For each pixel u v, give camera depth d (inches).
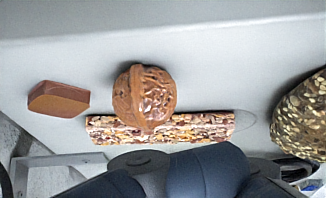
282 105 11.09
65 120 12.96
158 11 8.69
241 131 14.34
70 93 10.65
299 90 10.47
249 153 16.82
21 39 8.84
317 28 8.62
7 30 8.94
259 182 4.35
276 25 8.47
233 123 12.36
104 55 9.38
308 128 10.85
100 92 11.16
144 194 3.95
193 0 8.69
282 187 4.23
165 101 9.45
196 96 11.56
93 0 8.98
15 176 16.20
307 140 11.20
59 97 10.44
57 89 10.48
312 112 10.35
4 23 9.02
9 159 16.41
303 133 11.05
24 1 9.17
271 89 11.28
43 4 9.09
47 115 12.55
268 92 11.45
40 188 19.11
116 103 9.58
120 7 8.83
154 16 8.66
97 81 10.56
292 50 9.40
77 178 24.30
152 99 9.33
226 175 4.26
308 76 10.62
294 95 10.56
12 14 9.08
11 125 16.74
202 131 12.48
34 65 9.73
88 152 16.10
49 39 8.79
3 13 9.12
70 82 10.57
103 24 8.73
